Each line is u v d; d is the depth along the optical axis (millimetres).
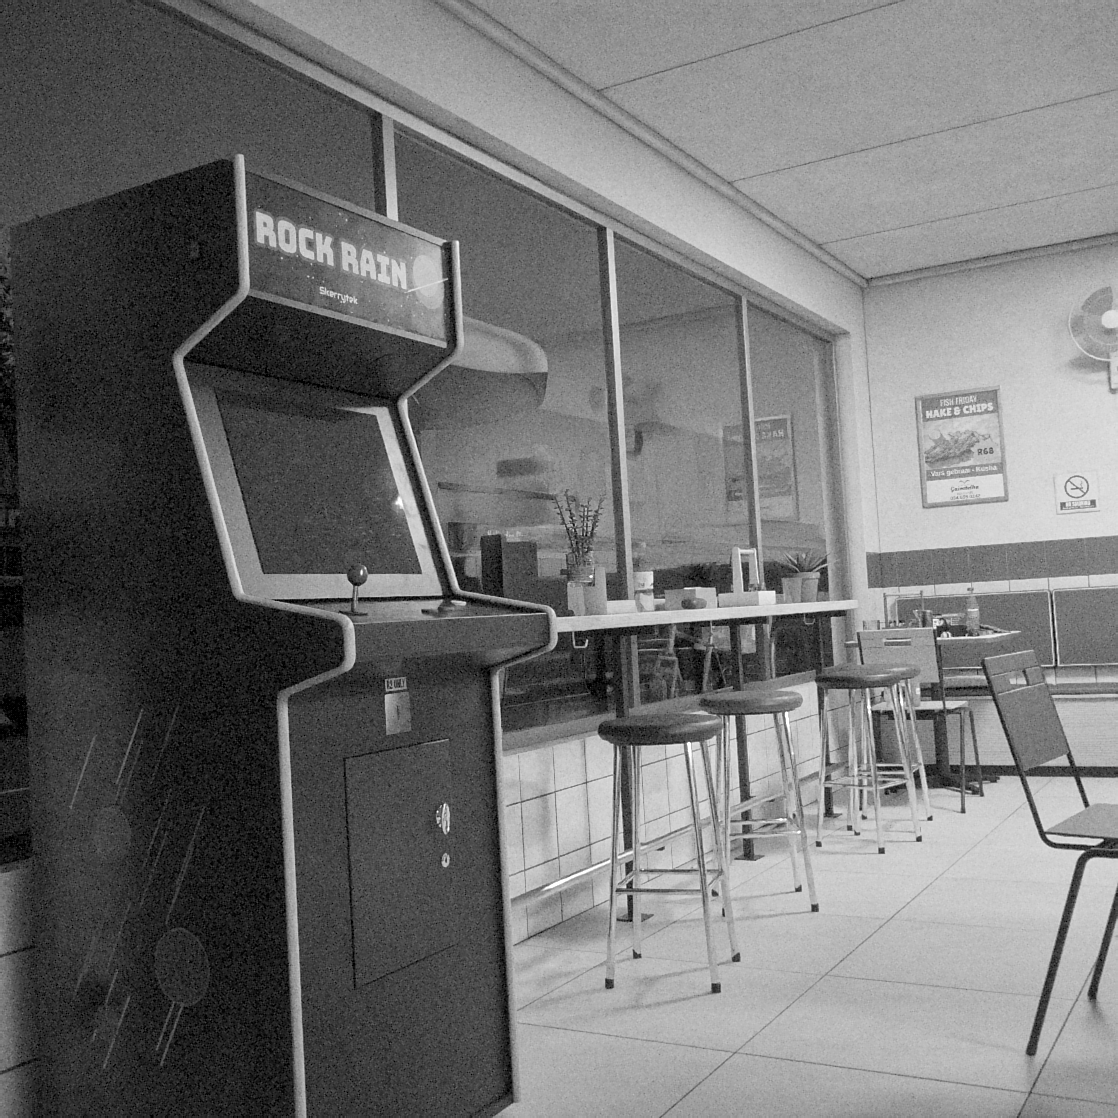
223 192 2012
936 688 6183
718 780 4124
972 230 6398
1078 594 6635
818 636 5579
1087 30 4167
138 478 2103
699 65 4260
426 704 2285
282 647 1935
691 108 4633
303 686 1916
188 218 2051
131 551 2109
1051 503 6765
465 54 3779
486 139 3906
